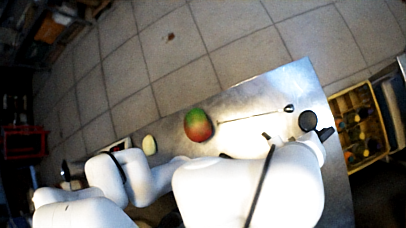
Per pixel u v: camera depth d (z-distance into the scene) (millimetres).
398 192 582
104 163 482
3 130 1912
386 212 528
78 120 2373
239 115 756
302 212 143
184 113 837
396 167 800
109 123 2132
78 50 2445
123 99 2056
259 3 1551
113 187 473
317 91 651
